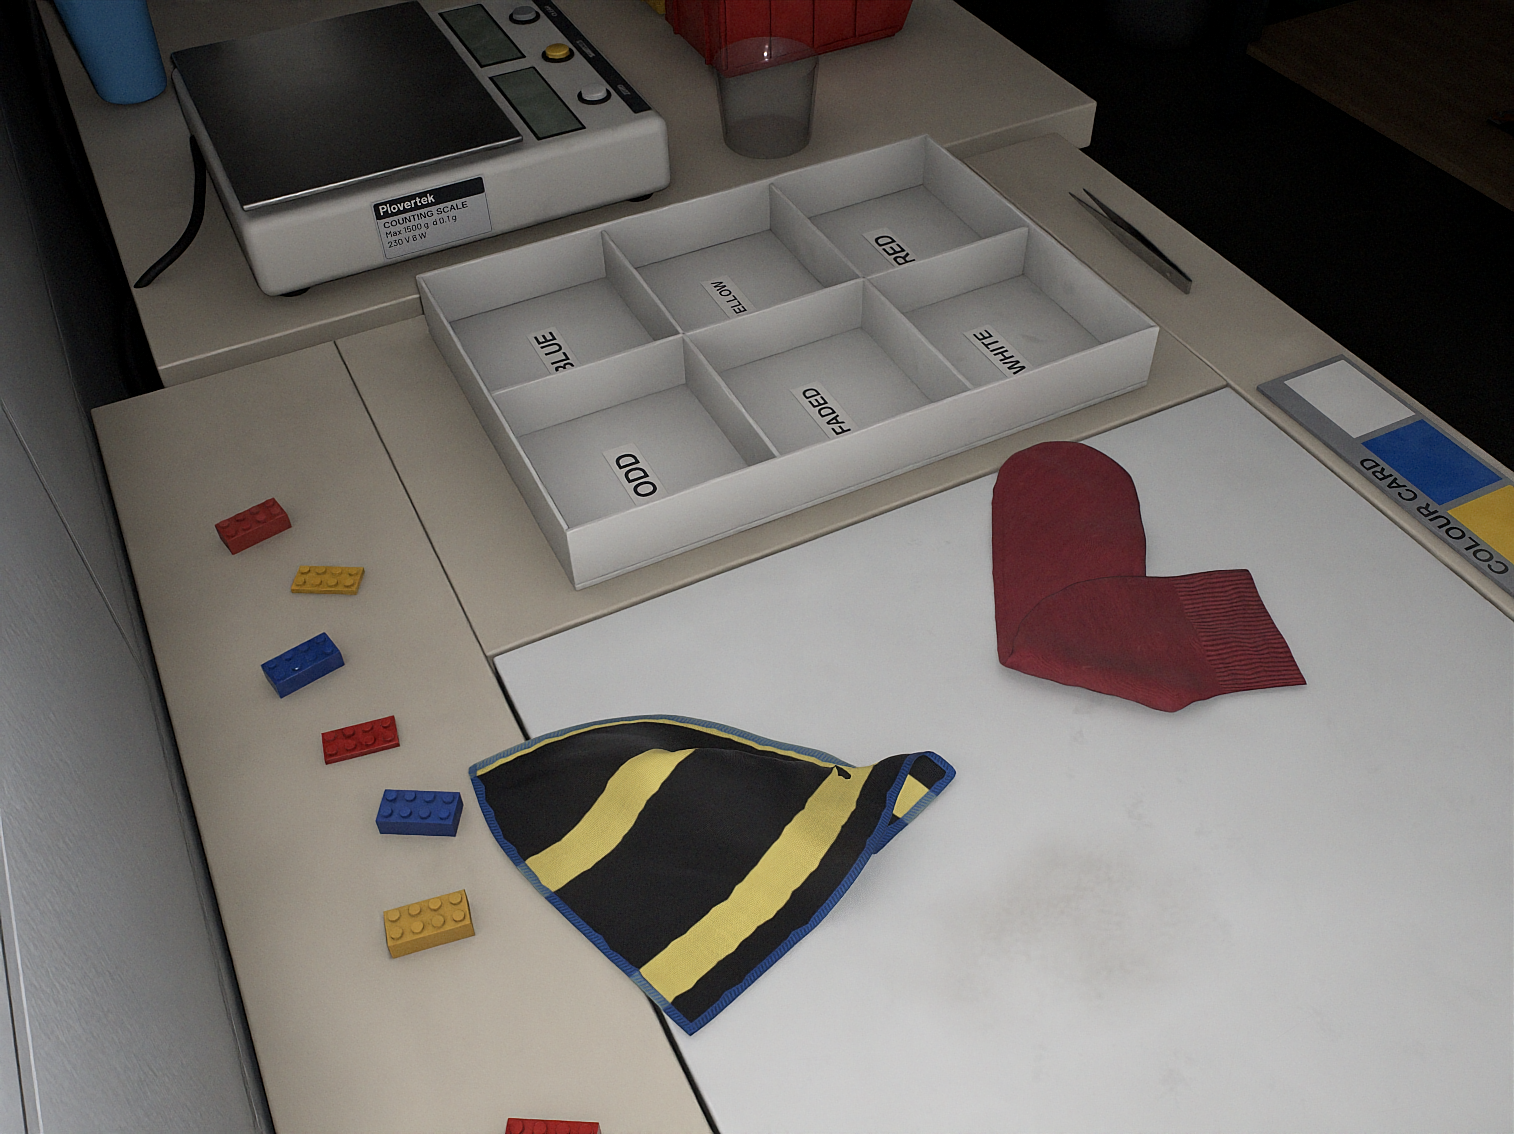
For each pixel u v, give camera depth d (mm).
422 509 721
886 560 687
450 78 907
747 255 871
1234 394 770
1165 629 643
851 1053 511
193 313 847
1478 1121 489
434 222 857
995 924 546
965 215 886
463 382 773
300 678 635
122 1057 330
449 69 916
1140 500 713
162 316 846
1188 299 833
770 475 686
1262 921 545
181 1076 387
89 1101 290
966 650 645
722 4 998
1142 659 629
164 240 905
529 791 591
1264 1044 510
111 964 353
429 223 856
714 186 937
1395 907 548
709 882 560
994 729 613
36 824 330
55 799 359
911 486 724
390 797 582
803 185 880
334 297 856
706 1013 522
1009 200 917
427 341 822
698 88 1033
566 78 925
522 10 985
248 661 651
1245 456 734
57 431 632
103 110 1029
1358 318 2285
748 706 625
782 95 1023
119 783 457
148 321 843
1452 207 2507
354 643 657
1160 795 587
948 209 902
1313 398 761
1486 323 2266
